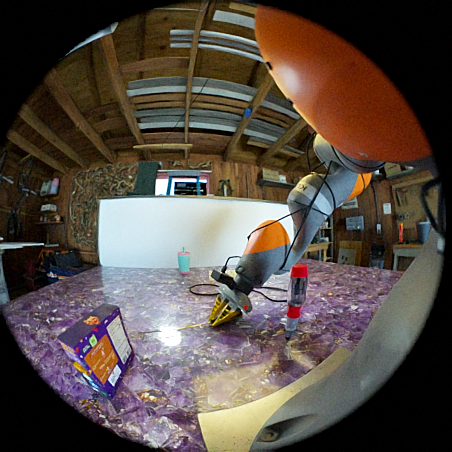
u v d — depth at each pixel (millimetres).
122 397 60
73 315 213
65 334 63
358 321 181
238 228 1155
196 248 1062
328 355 133
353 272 531
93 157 1841
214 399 96
